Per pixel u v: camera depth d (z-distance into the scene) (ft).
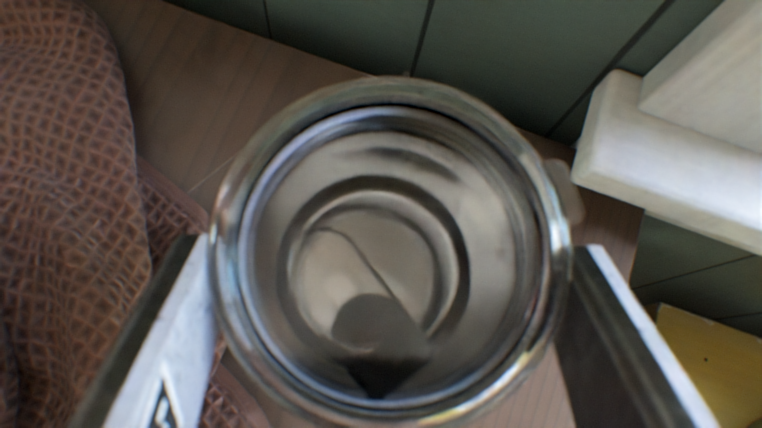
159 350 0.310
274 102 1.043
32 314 0.842
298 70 1.063
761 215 0.878
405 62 1.129
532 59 0.987
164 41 1.054
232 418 0.864
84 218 0.878
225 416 0.868
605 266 0.403
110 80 0.941
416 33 1.028
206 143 1.014
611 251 1.031
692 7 0.769
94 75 0.932
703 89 0.809
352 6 1.017
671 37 0.832
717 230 0.929
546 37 0.923
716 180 0.886
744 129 0.861
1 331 0.807
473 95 1.158
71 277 0.808
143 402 0.286
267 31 1.194
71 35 0.949
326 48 1.179
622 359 0.326
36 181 0.885
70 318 0.798
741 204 0.880
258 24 1.180
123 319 0.809
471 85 1.127
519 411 0.949
